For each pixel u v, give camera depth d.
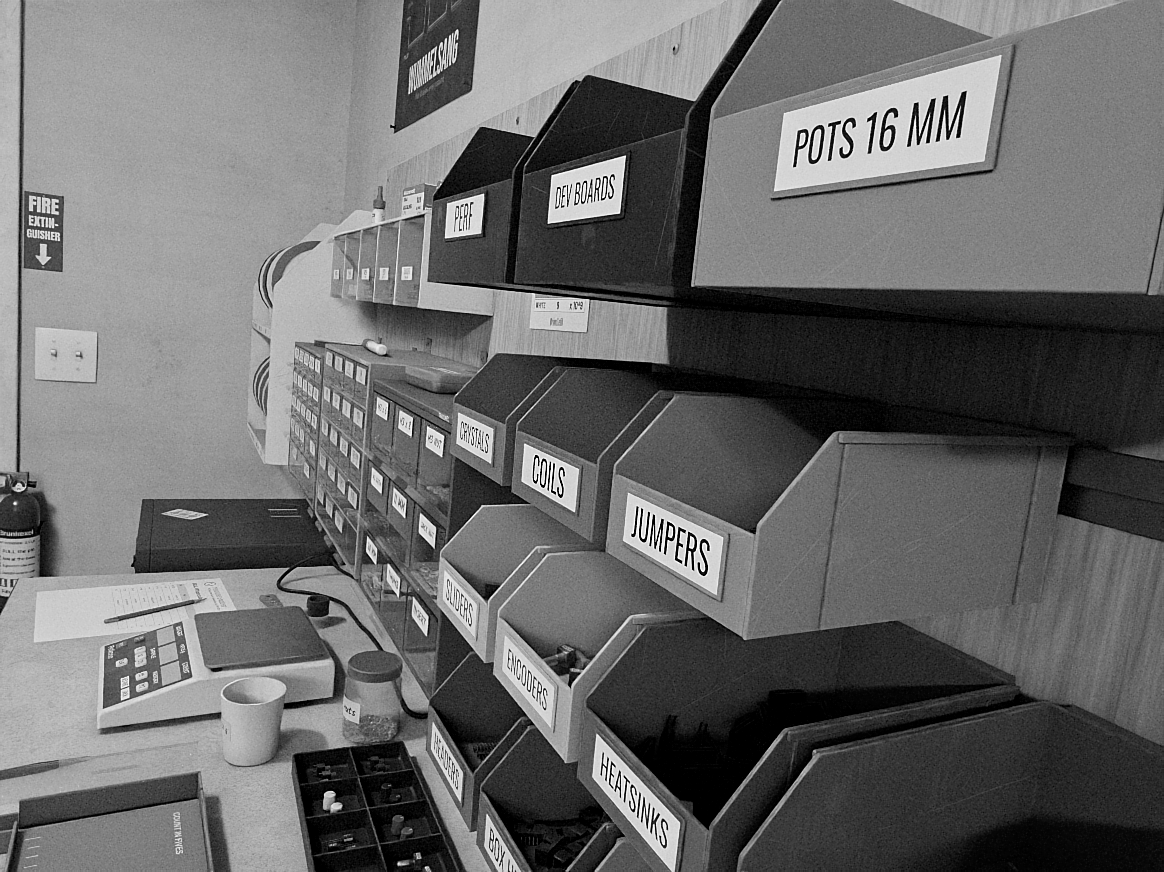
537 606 0.500
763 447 0.405
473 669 0.620
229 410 1.946
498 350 0.984
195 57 1.788
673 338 0.643
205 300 1.882
